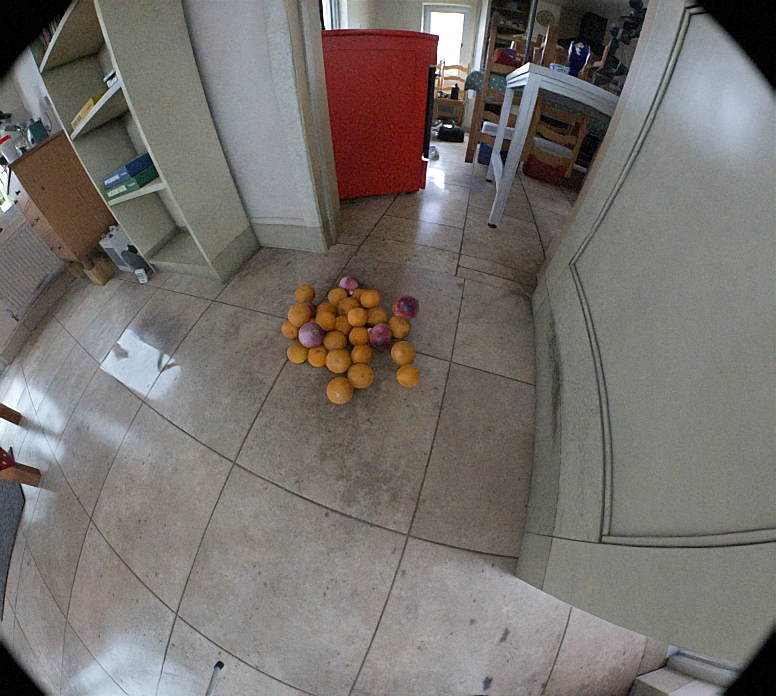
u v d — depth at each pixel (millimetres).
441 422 573
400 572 403
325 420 577
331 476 509
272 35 278
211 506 456
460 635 321
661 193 211
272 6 207
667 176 189
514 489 483
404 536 443
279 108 464
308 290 736
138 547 368
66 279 1045
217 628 301
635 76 185
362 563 413
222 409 586
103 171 478
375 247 942
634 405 263
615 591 154
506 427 562
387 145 957
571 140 1112
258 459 523
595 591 182
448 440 550
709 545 78
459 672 270
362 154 972
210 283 861
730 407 107
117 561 330
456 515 462
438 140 2174
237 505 464
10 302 575
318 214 784
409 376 576
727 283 118
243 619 325
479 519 454
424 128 926
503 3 988
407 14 1546
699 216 146
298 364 659
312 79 428
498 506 466
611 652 217
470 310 760
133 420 555
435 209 1136
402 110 816
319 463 524
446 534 442
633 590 132
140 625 250
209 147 535
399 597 374
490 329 720
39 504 327
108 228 866
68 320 828
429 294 796
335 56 557
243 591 361
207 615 315
